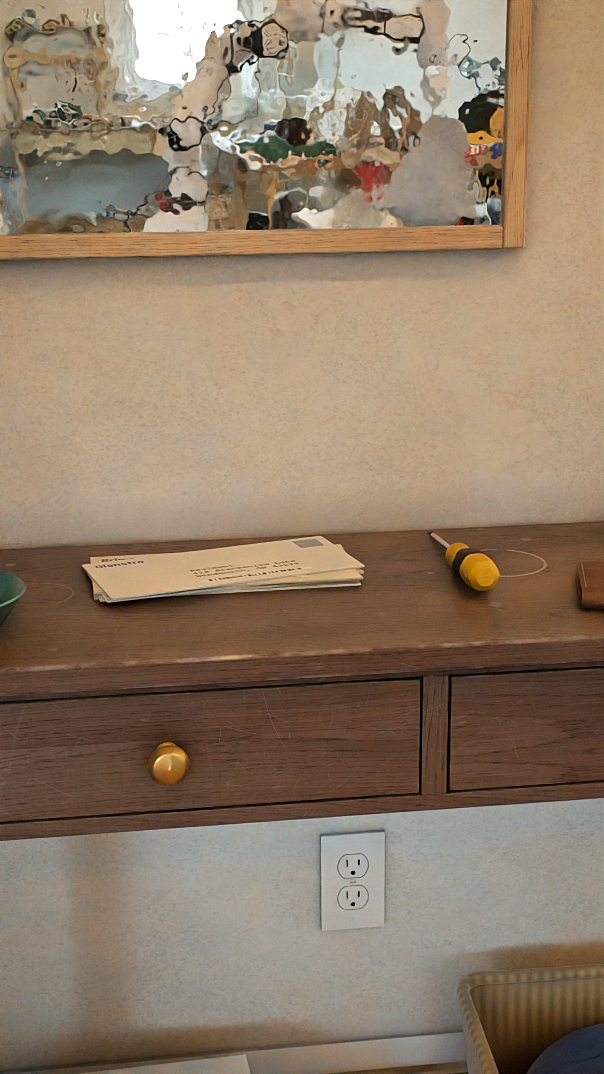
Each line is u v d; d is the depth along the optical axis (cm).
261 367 156.5
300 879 172.9
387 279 155.8
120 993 173.6
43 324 152.3
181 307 153.7
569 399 161.9
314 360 157.0
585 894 178.4
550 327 159.5
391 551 154.2
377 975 177.6
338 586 143.9
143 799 132.0
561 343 160.1
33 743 129.2
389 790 134.9
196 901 171.8
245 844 170.7
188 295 153.5
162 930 172.2
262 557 149.3
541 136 154.0
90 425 155.7
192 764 131.7
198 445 157.8
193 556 149.7
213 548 155.5
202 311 154.1
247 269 153.6
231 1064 165.5
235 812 133.5
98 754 130.3
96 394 154.9
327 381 157.8
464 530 160.9
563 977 171.9
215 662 127.2
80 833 132.0
